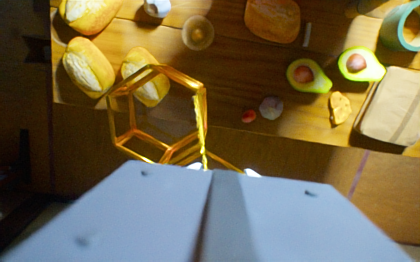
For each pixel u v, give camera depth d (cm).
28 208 127.1
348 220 9.4
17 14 111.6
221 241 6.2
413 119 50.7
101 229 7.3
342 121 53.7
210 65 51.0
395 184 139.4
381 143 56.5
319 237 8.1
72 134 129.7
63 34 49.1
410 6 43.1
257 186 11.8
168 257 6.5
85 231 6.9
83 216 7.9
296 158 134.3
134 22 48.5
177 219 8.3
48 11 97.4
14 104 124.7
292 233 8.1
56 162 134.9
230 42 49.6
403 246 150.0
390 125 51.1
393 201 143.0
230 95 53.0
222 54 50.4
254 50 50.1
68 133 129.6
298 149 132.6
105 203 8.8
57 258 6.0
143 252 6.5
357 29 48.9
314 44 49.8
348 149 132.5
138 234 7.3
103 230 7.3
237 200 9.1
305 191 11.5
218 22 48.5
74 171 136.6
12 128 128.7
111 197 9.3
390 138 52.6
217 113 54.3
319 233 8.3
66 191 140.6
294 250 7.3
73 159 134.3
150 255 6.5
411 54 50.4
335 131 55.6
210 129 128.9
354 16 46.4
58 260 6.0
